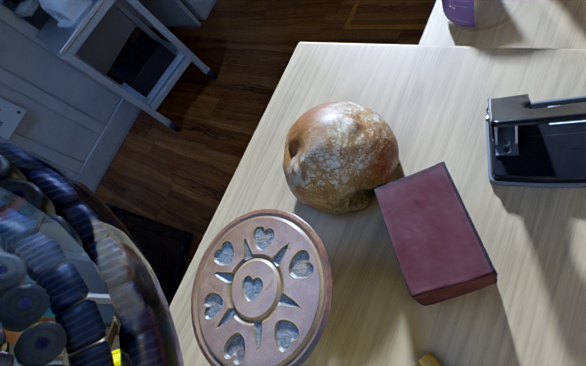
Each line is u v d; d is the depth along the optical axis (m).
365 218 0.291
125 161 2.014
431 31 0.393
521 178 0.239
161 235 1.394
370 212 0.291
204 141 1.752
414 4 1.457
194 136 1.805
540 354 0.207
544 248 0.226
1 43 1.569
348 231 0.294
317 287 0.201
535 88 0.267
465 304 0.234
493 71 0.288
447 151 0.280
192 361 0.316
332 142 0.262
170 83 1.740
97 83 1.927
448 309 0.238
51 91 1.764
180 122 1.909
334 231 0.300
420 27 1.395
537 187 0.240
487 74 0.289
